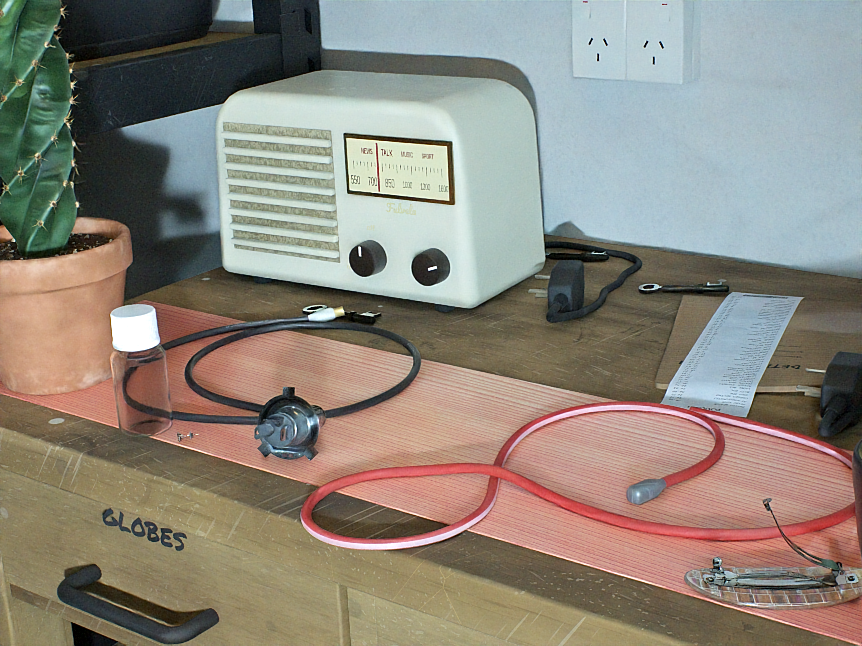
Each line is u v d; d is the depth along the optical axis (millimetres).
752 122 1295
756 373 1031
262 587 936
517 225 1237
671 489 864
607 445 931
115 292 1065
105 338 1069
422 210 1184
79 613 1085
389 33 1513
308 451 928
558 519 833
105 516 1019
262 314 1233
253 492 892
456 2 1451
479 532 823
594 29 1324
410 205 1189
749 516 826
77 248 1074
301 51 1488
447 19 1463
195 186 1761
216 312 1244
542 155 1441
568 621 745
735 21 1277
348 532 835
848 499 841
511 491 872
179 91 1361
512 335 1151
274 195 1265
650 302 1215
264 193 1271
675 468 893
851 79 1229
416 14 1485
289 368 1096
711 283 1258
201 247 1786
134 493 940
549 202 1453
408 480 894
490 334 1156
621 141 1382
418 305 1237
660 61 1293
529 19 1405
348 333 1175
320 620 911
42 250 1055
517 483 866
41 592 1099
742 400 991
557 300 1150
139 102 1323
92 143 1855
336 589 893
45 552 1080
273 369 1096
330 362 1105
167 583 998
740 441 927
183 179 1770
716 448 902
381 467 914
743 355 1070
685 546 795
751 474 879
